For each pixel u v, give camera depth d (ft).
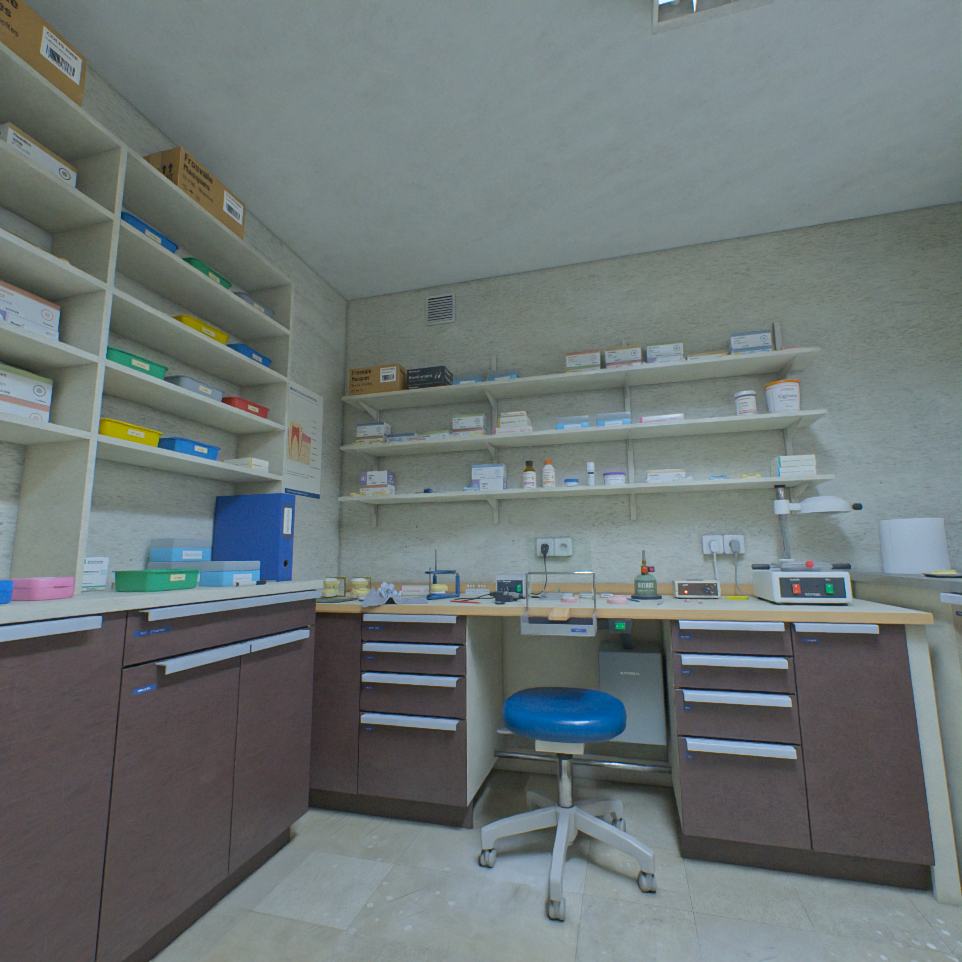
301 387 8.058
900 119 5.717
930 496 6.683
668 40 4.808
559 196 6.881
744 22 4.653
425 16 4.570
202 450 5.333
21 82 3.881
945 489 6.649
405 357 9.080
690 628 5.337
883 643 4.962
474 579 8.173
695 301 7.851
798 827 4.938
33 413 4.071
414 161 6.244
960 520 6.559
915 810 4.717
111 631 3.671
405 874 5.132
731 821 5.093
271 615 5.319
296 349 7.988
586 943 4.193
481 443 7.950
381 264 8.431
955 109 5.596
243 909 4.647
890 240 7.238
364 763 6.195
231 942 4.248
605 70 5.099
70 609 3.348
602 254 8.221
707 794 5.182
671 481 7.208
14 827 3.044
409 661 6.223
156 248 4.796
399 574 8.530
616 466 7.822
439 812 6.099
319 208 7.063
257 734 5.036
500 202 6.985
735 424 6.959
